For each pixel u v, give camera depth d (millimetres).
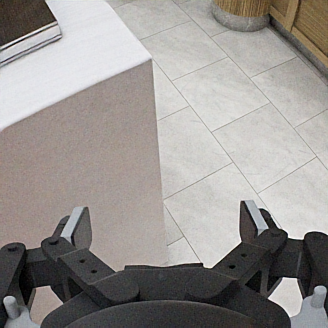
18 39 372
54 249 155
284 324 108
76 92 368
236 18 1651
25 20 385
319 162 1365
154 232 829
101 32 407
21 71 383
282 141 1413
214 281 118
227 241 1231
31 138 384
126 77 390
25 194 457
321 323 112
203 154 1393
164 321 76
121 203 624
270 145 1405
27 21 384
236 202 1298
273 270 160
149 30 1727
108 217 641
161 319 76
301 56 1636
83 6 433
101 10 427
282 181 1331
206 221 1267
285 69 1594
